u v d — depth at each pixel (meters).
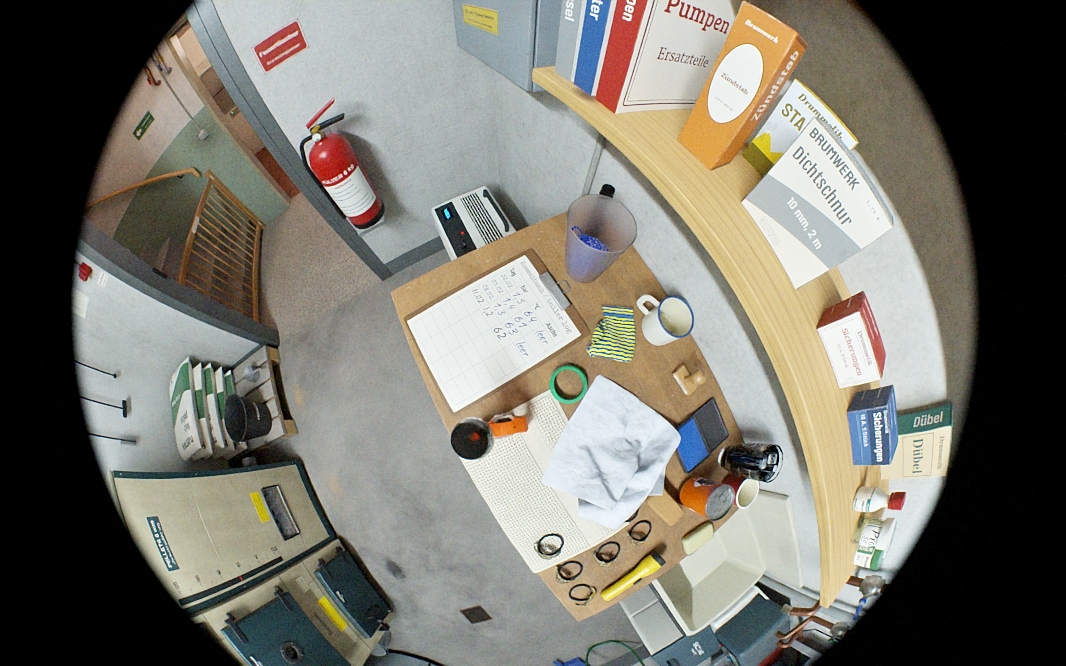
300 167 0.648
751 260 0.174
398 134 0.793
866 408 0.104
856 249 0.094
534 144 0.798
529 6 0.249
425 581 0.953
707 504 0.336
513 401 0.497
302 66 0.367
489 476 0.446
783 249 0.168
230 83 0.235
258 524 0.547
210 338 0.847
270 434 1.036
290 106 0.448
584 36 0.181
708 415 0.488
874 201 0.065
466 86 0.746
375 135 0.741
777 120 0.156
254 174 1.247
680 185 0.195
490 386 0.501
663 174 0.199
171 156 0.498
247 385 1.111
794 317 0.160
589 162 0.607
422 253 1.517
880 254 0.117
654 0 0.101
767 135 0.179
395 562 0.981
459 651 0.739
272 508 0.724
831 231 0.113
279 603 0.299
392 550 1.008
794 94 0.118
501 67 0.435
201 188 0.911
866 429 0.100
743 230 0.184
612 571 0.377
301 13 0.221
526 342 0.530
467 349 0.522
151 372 0.494
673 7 0.107
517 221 1.371
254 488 0.660
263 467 0.794
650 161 0.204
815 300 0.167
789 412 0.327
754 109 0.128
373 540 1.017
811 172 0.111
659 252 0.547
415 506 1.119
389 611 0.734
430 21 0.458
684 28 0.130
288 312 1.427
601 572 0.377
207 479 0.420
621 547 0.398
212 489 0.418
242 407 0.968
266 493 0.758
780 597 0.277
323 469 1.131
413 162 0.946
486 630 0.836
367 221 0.885
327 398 1.273
